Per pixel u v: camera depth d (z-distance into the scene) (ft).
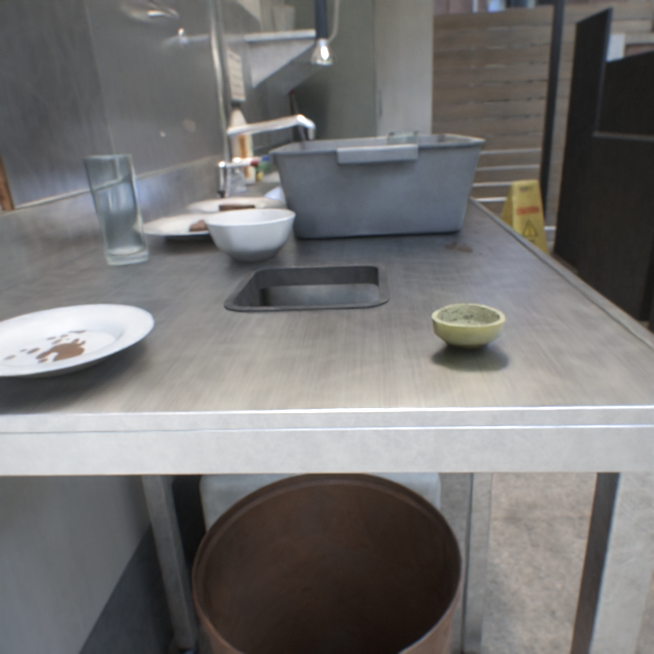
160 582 3.866
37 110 2.568
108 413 1.236
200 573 2.495
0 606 2.249
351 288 4.530
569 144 13.039
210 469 1.271
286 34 6.917
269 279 2.391
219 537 2.717
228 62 6.098
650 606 4.123
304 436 1.222
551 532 4.900
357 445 1.222
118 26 3.428
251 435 1.230
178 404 1.258
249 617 3.014
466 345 1.432
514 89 14.233
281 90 9.779
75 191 2.856
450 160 2.708
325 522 3.143
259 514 2.958
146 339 1.661
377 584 3.202
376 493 3.008
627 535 1.307
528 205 12.608
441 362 1.397
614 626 1.415
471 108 14.462
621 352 1.397
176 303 1.989
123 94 3.469
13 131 2.391
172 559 3.592
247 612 2.994
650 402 1.156
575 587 4.327
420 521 2.833
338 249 2.689
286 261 2.510
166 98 4.202
